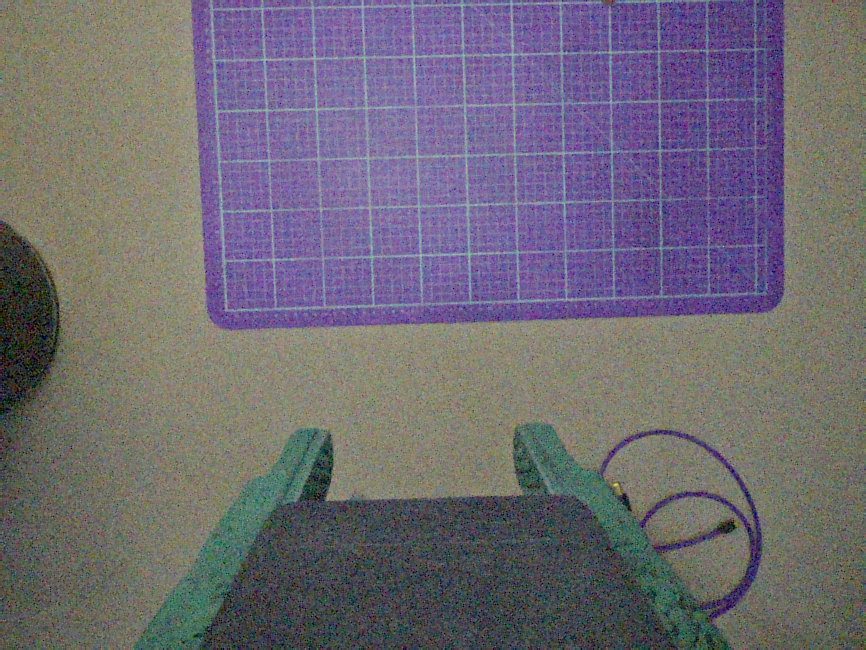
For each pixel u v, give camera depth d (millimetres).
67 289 561
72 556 574
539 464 136
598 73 562
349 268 565
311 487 132
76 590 576
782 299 581
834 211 578
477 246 567
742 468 588
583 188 567
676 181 569
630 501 587
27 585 574
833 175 576
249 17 551
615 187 568
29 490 570
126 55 552
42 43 549
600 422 582
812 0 567
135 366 566
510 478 582
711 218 572
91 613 577
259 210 560
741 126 569
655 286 574
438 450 579
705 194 571
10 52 549
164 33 552
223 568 95
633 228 571
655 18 561
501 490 582
